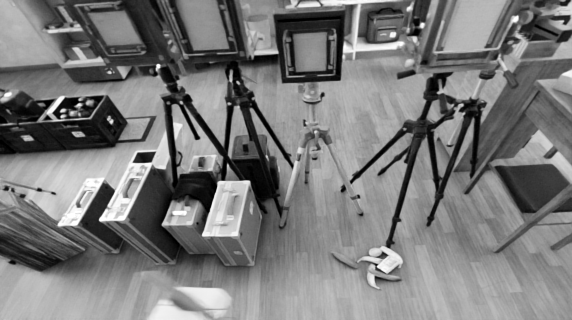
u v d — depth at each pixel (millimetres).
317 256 1716
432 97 1127
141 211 1411
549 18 970
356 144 2307
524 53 1352
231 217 1431
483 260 1641
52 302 1635
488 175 2028
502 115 1640
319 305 1538
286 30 841
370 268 1612
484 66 942
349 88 2816
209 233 1386
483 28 850
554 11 935
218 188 1564
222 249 1507
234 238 1390
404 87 2772
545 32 957
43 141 2387
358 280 1610
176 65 3328
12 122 2327
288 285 1616
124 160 2352
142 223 1418
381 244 1741
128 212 1313
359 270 1646
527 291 1521
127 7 884
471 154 1910
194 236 1564
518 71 1412
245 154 1653
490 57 913
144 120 2676
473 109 1333
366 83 2854
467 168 2032
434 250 1696
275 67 3162
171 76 1237
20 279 1737
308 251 1740
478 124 1490
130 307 1591
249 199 1594
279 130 2475
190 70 3234
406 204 1913
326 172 2136
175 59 1081
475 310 1477
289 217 1903
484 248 1686
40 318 1583
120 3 863
